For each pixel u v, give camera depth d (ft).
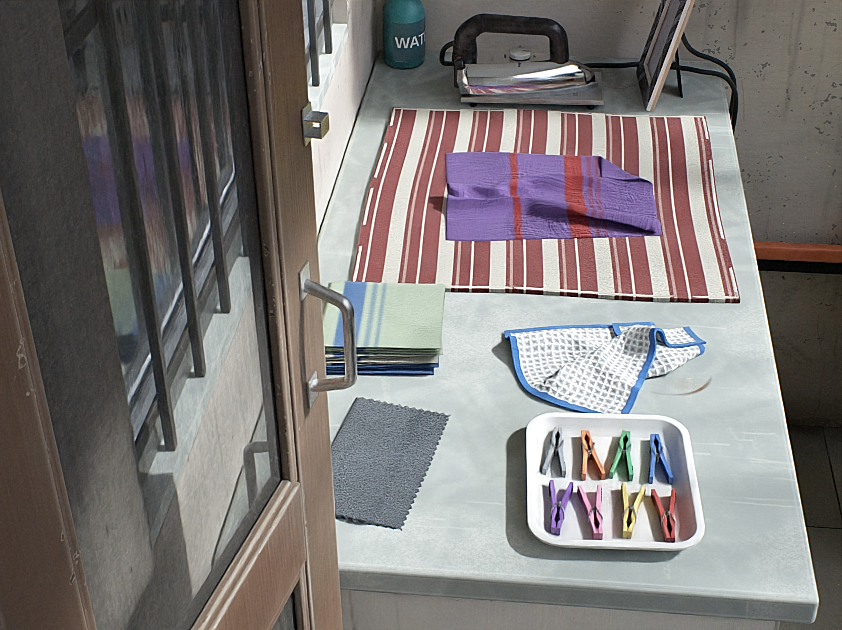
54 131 2.223
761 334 5.380
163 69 2.550
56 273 2.306
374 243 5.937
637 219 5.983
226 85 2.830
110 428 2.594
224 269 2.983
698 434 4.872
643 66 7.281
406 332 5.215
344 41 6.565
